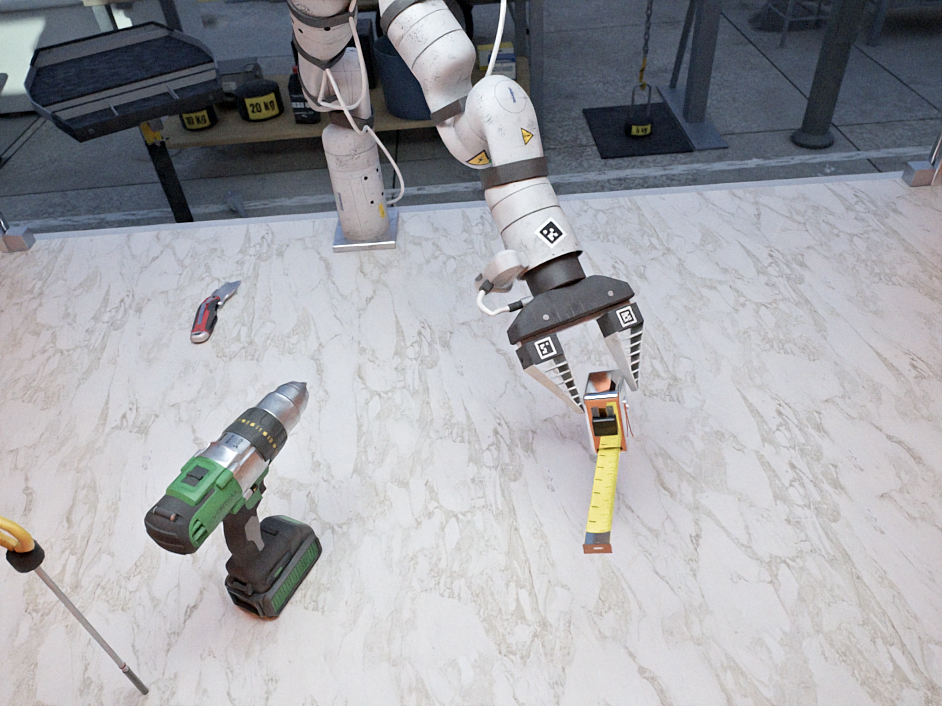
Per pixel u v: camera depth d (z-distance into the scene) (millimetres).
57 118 1812
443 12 739
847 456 898
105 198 3080
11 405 1083
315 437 989
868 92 3326
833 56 2727
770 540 817
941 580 765
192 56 2178
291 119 3019
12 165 3409
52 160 3416
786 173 2819
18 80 3726
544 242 714
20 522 914
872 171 2785
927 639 719
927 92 3283
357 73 1136
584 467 916
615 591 785
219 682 740
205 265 1334
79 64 2205
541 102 2854
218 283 1286
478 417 995
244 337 1165
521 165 719
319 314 1196
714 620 751
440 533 857
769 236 1272
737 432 940
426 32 731
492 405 1010
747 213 1333
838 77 2779
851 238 1249
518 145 725
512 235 730
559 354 715
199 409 1047
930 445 901
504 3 765
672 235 1296
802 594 766
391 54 3012
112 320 1226
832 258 1210
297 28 967
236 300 1243
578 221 1353
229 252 1361
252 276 1295
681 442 935
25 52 3629
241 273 1305
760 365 1030
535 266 725
